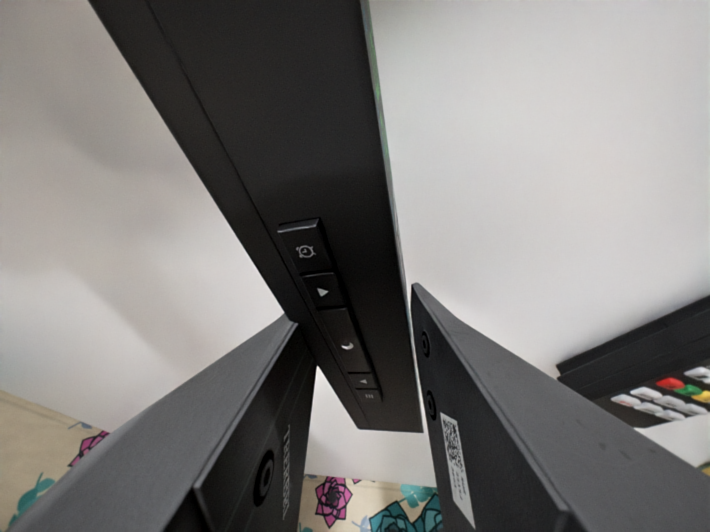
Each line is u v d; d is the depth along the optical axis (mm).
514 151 86
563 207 96
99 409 391
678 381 115
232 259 137
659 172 85
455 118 81
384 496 484
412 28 69
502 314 140
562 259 112
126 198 118
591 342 146
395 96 80
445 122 83
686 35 64
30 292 185
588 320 135
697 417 188
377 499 484
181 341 207
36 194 123
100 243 141
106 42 79
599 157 84
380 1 66
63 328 218
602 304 126
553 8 63
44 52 83
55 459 431
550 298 128
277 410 54
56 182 117
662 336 117
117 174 110
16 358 283
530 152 85
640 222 97
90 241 141
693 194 88
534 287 124
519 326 145
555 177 90
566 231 103
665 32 64
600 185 90
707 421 190
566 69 71
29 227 139
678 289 115
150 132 96
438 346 64
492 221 104
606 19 64
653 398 123
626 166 85
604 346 140
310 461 457
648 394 121
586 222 99
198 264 143
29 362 286
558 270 116
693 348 107
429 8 66
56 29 79
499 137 84
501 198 97
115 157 105
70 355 257
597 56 68
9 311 209
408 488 484
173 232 129
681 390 117
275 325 66
